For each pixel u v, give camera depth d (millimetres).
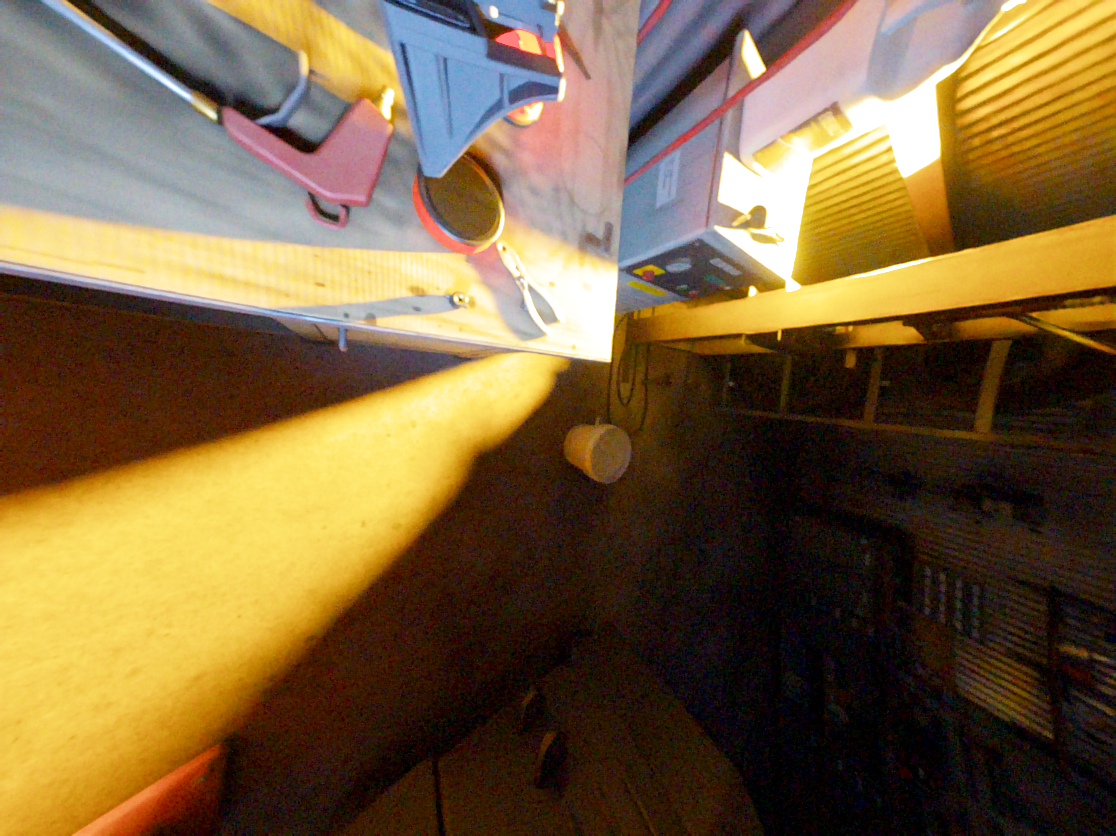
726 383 2566
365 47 349
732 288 1058
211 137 294
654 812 1015
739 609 3390
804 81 607
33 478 790
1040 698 3240
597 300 578
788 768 3971
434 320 404
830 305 1091
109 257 272
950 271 914
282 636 1038
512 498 1491
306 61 325
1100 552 3002
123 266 275
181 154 287
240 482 936
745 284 1014
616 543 2018
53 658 841
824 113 606
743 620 3475
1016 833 3354
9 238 256
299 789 1132
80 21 260
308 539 1037
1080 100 1027
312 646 1085
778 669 4269
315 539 1048
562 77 204
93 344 802
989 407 1621
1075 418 3029
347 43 341
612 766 1085
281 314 321
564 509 1708
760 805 3924
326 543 1066
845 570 3434
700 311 1475
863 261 1894
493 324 454
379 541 1158
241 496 941
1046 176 1307
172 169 285
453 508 1315
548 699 1247
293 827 1142
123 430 830
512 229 459
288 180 318
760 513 3563
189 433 878
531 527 1579
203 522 911
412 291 386
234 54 302
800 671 3878
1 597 798
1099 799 3095
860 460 3909
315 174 313
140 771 940
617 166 576
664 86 882
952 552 3455
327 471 1044
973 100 982
